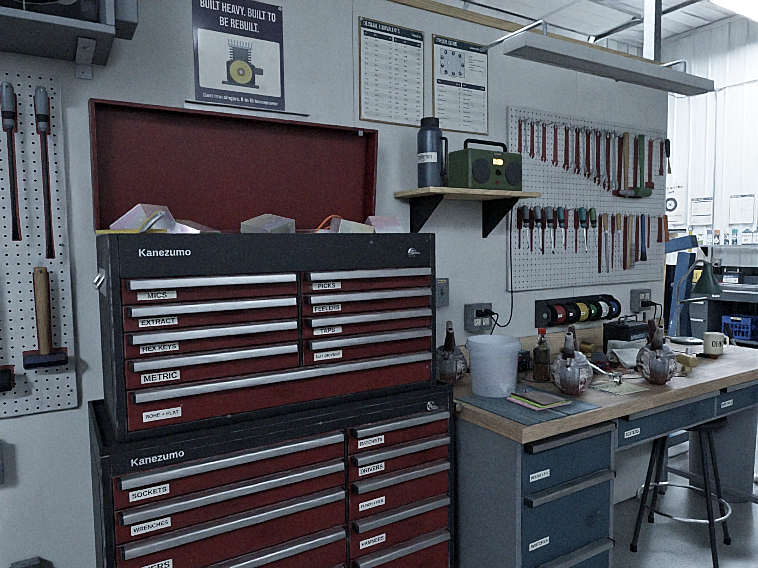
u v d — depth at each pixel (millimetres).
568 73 2603
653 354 2018
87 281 1603
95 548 1595
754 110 6896
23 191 1494
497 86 2378
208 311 1313
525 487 1652
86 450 1626
